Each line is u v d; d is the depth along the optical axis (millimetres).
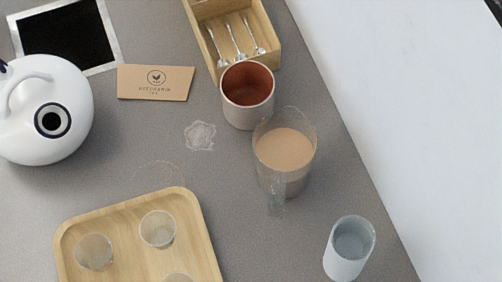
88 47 1469
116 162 959
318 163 950
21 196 939
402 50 682
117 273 881
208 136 974
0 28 1068
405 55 679
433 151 690
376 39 743
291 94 1001
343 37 853
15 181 950
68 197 937
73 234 900
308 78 1013
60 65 925
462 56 562
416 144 730
